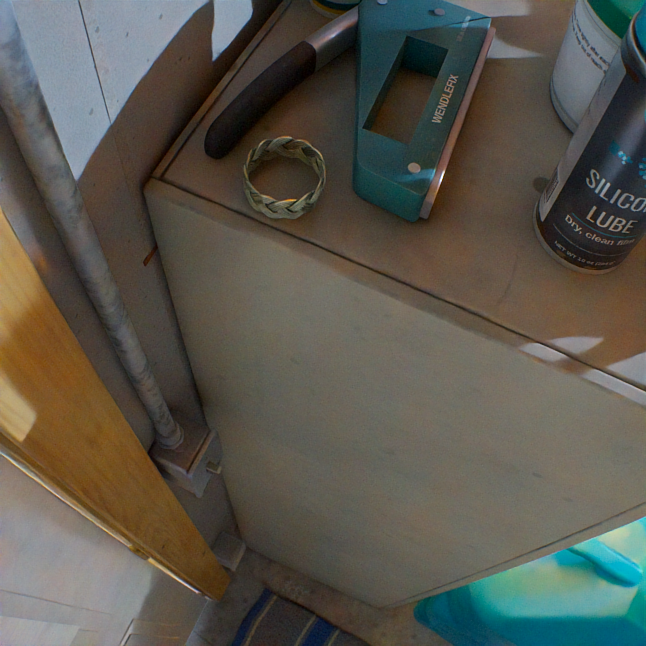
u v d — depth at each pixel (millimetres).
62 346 392
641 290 414
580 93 434
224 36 457
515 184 443
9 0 224
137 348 488
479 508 667
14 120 268
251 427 778
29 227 339
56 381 402
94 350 475
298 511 1081
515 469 542
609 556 1252
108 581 789
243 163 417
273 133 451
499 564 840
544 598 1286
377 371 500
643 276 418
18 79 249
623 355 394
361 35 455
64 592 651
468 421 503
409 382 492
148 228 477
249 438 824
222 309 531
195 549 1099
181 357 672
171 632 1399
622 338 399
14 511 476
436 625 1657
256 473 976
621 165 332
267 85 434
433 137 418
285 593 1814
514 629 1287
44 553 562
